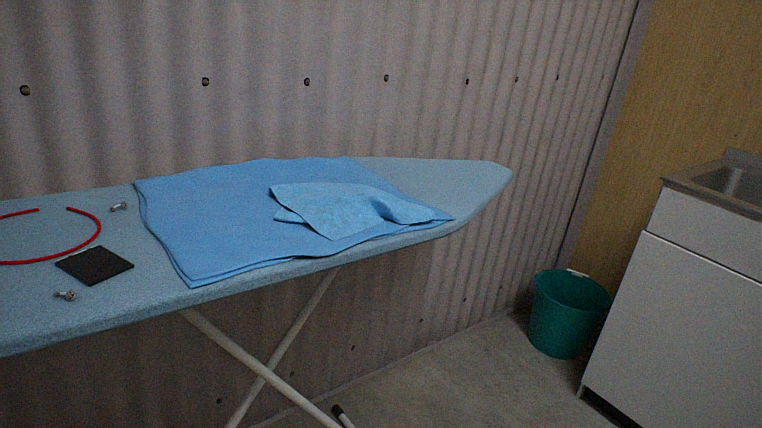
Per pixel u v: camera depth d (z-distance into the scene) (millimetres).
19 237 656
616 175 1970
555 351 1887
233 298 1192
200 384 1246
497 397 1680
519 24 1415
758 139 1556
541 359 1890
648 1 1748
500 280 1976
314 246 721
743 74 1556
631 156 1907
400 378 1709
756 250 1186
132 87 866
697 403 1364
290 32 998
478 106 1469
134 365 1099
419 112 1309
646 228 1403
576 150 1919
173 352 1149
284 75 1036
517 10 1397
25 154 806
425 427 1527
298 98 1075
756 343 1218
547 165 1850
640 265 1433
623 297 1494
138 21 818
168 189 841
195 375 1231
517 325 2075
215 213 785
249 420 1431
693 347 1348
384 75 1205
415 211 834
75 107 828
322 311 1423
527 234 1981
